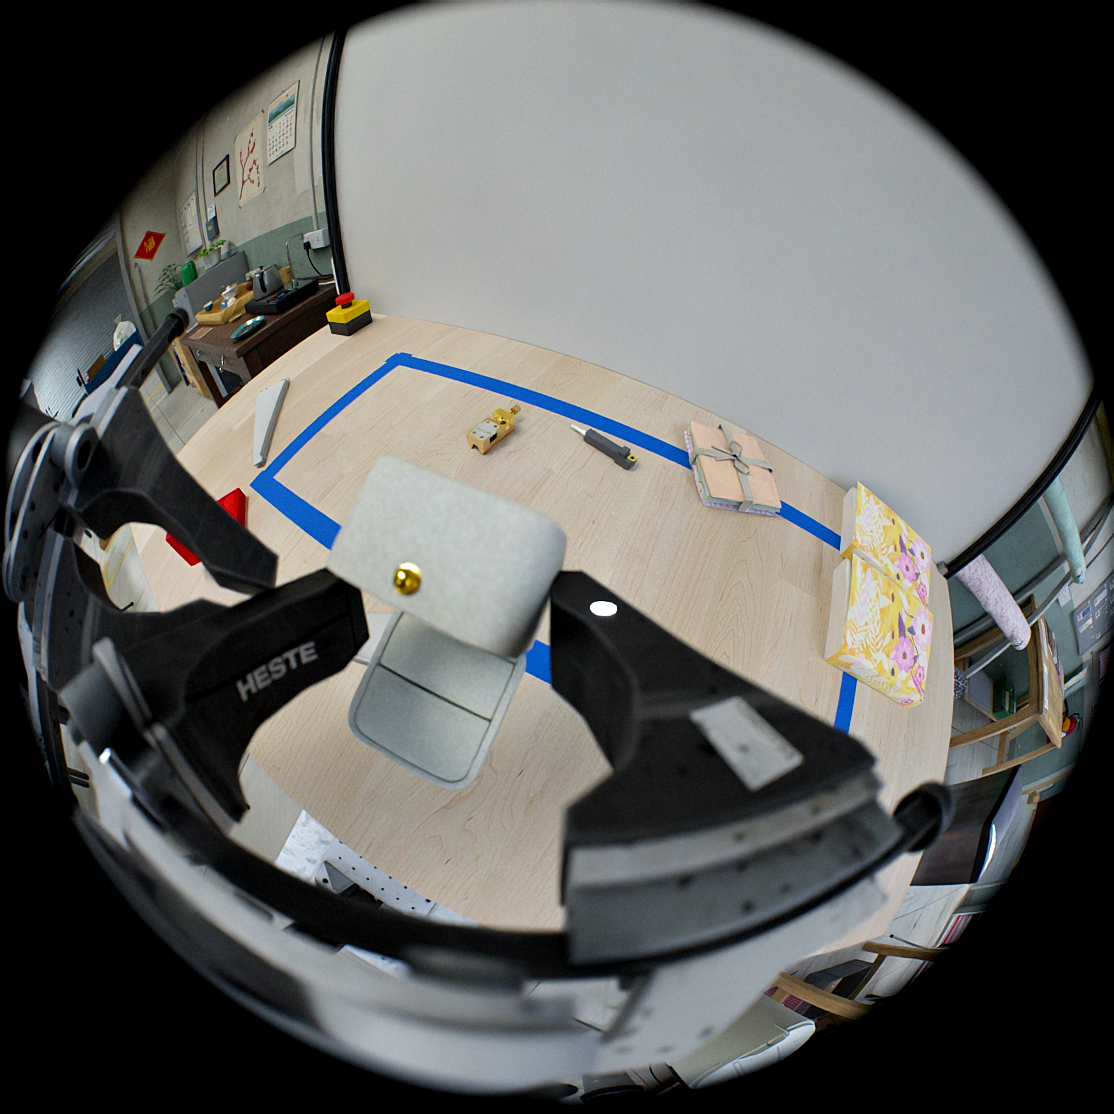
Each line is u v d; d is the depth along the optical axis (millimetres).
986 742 776
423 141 251
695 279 345
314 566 308
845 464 423
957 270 104
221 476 353
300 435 398
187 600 258
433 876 183
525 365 504
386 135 233
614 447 408
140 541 276
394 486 79
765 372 398
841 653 285
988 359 145
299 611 72
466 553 75
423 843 199
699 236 294
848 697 285
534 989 438
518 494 376
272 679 63
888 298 213
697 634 315
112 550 912
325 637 80
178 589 261
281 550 312
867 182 109
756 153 163
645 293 392
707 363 434
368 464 380
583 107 180
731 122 138
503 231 382
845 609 309
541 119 207
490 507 78
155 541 283
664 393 503
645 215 299
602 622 71
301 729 228
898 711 273
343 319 509
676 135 185
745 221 249
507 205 342
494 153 267
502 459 399
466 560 75
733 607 332
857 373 316
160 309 1098
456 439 410
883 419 333
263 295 798
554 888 190
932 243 107
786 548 378
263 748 209
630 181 264
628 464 401
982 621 697
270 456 377
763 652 309
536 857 204
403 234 421
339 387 456
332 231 413
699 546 365
